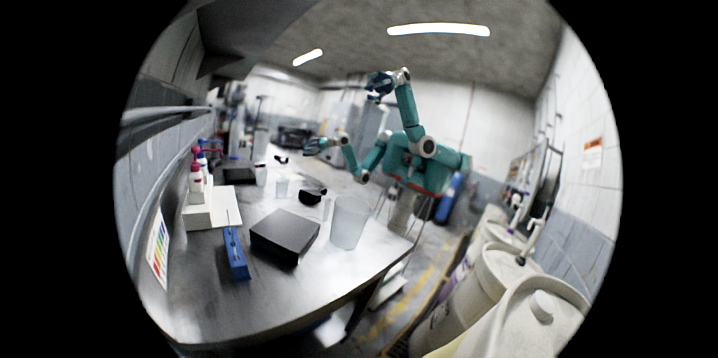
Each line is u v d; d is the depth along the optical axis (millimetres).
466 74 2366
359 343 732
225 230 241
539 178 849
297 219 387
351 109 4393
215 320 99
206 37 149
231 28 166
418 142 620
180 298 76
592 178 218
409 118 587
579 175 373
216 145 622
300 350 453
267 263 264
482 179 2636
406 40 2039
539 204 1013
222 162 586
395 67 3326
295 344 476
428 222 3004
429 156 643
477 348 88
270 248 289
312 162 4842
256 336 126
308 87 5512
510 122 2156
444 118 3052
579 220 299
